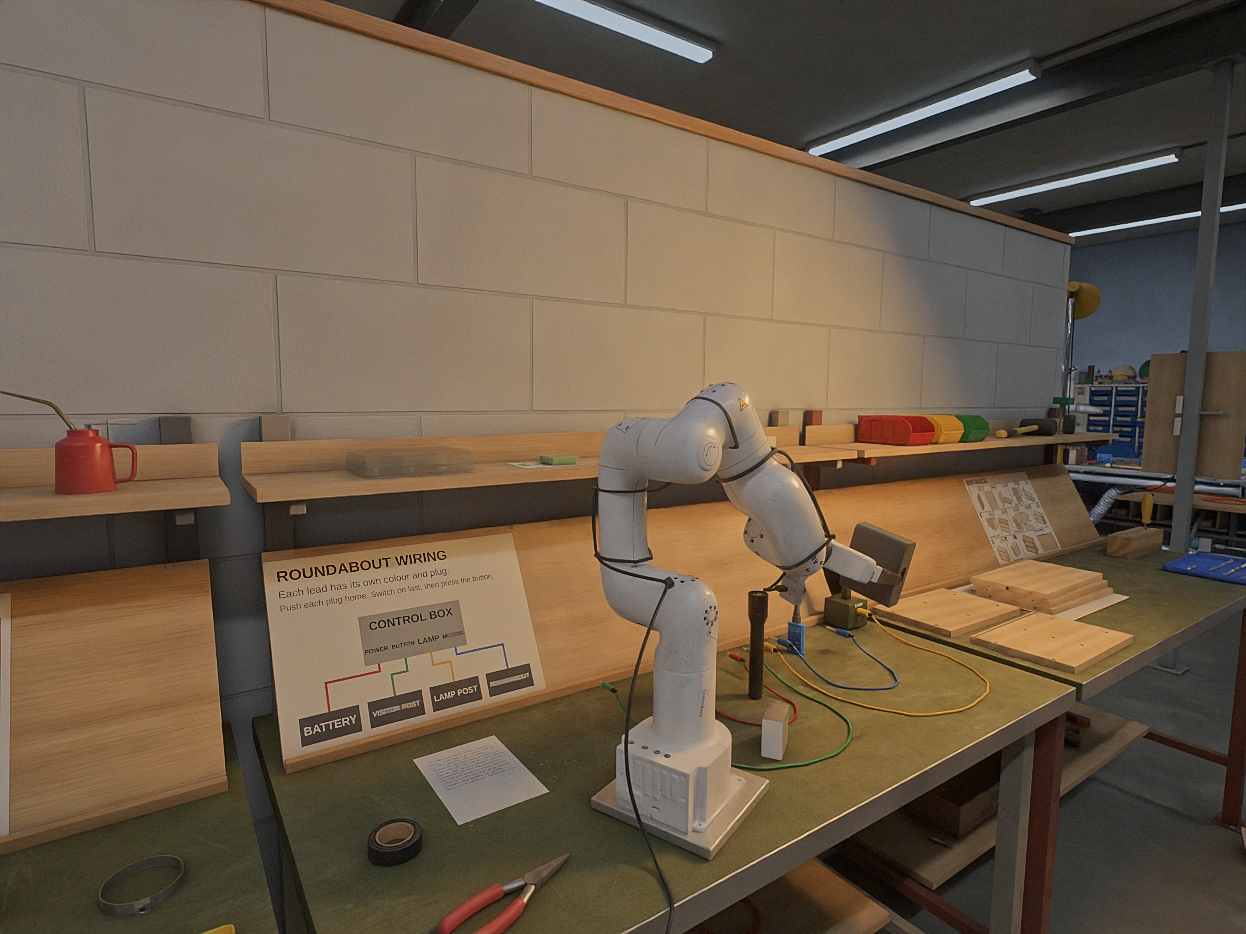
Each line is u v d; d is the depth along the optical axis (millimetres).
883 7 3151
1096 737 2289
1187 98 4078
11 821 793
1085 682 1256
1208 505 3361
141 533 991
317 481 964
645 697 1179
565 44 3509
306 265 1084
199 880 729
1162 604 1736
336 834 807
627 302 1442
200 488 885
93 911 685
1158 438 3497
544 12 3216
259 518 1078
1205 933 1757
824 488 1870
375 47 1114
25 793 808
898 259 1969
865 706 1147
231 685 1076
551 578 1279
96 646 896
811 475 1789
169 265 982
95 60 915
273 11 1027
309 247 1084
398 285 1169
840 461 1577
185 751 900
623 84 3956
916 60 3645
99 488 838
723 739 861
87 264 929
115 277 948
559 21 3292
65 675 868
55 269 911
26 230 891
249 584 1078
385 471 1093
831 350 1835
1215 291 7086
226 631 1065
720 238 1575
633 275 1445
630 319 1451
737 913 1498
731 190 1581
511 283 1287
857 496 1859
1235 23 3117
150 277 970
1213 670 3461
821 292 1791
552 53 3603
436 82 1175
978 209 2169
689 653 822
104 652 898
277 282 1063
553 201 1322
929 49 3528
